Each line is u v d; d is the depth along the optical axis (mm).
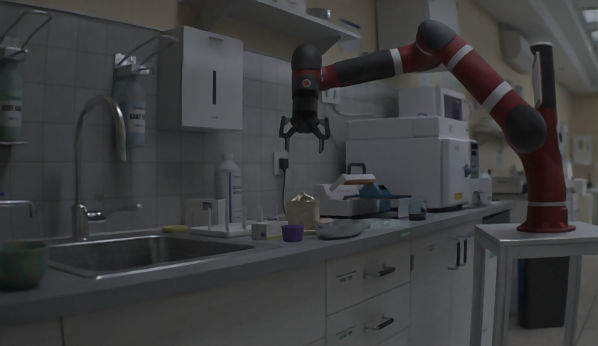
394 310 1645
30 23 1273
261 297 1131
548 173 1636
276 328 1170
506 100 1510
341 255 1333
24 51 1133
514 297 3866
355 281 1448
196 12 1791
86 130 1435
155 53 1510
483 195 2483
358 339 1463
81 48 1414
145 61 1535
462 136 2419
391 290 1626
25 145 1275
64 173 1375
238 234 1469
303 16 1948
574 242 1453
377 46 2847
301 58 1649
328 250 1286
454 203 2197
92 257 1300
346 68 1779
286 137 1608
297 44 2263
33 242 812
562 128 6335
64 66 1370
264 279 1141
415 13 2694
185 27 1593
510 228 1777
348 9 2611
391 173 2304
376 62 1765
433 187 2194
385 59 1762
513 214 3890
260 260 1084
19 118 1183
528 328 3382
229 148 1914
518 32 5298
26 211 1274
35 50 1291
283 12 1880
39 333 710
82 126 1319
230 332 1051
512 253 1485
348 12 2610
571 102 9569
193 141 1774
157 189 1647
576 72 7327
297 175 2238
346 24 2588
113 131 1505
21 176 1264
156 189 1644
